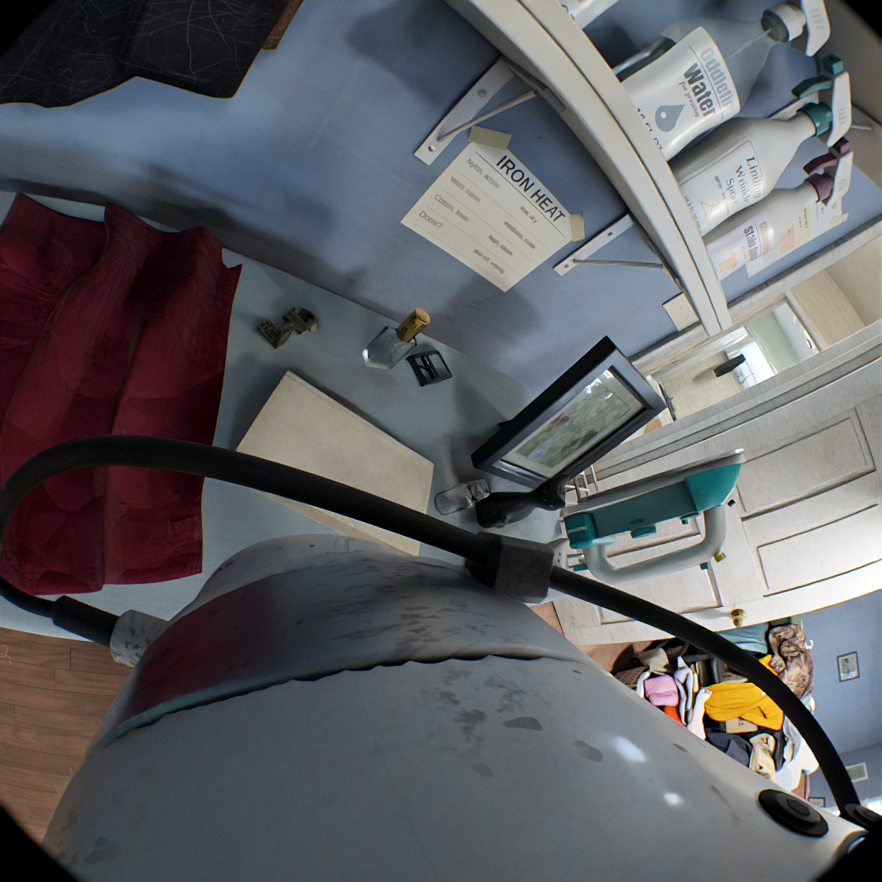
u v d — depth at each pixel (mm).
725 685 1520
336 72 236
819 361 966
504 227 419
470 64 243
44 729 374
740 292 538
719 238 318
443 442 415
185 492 209
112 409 192
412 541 305
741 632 1780
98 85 99
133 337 210
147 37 78
